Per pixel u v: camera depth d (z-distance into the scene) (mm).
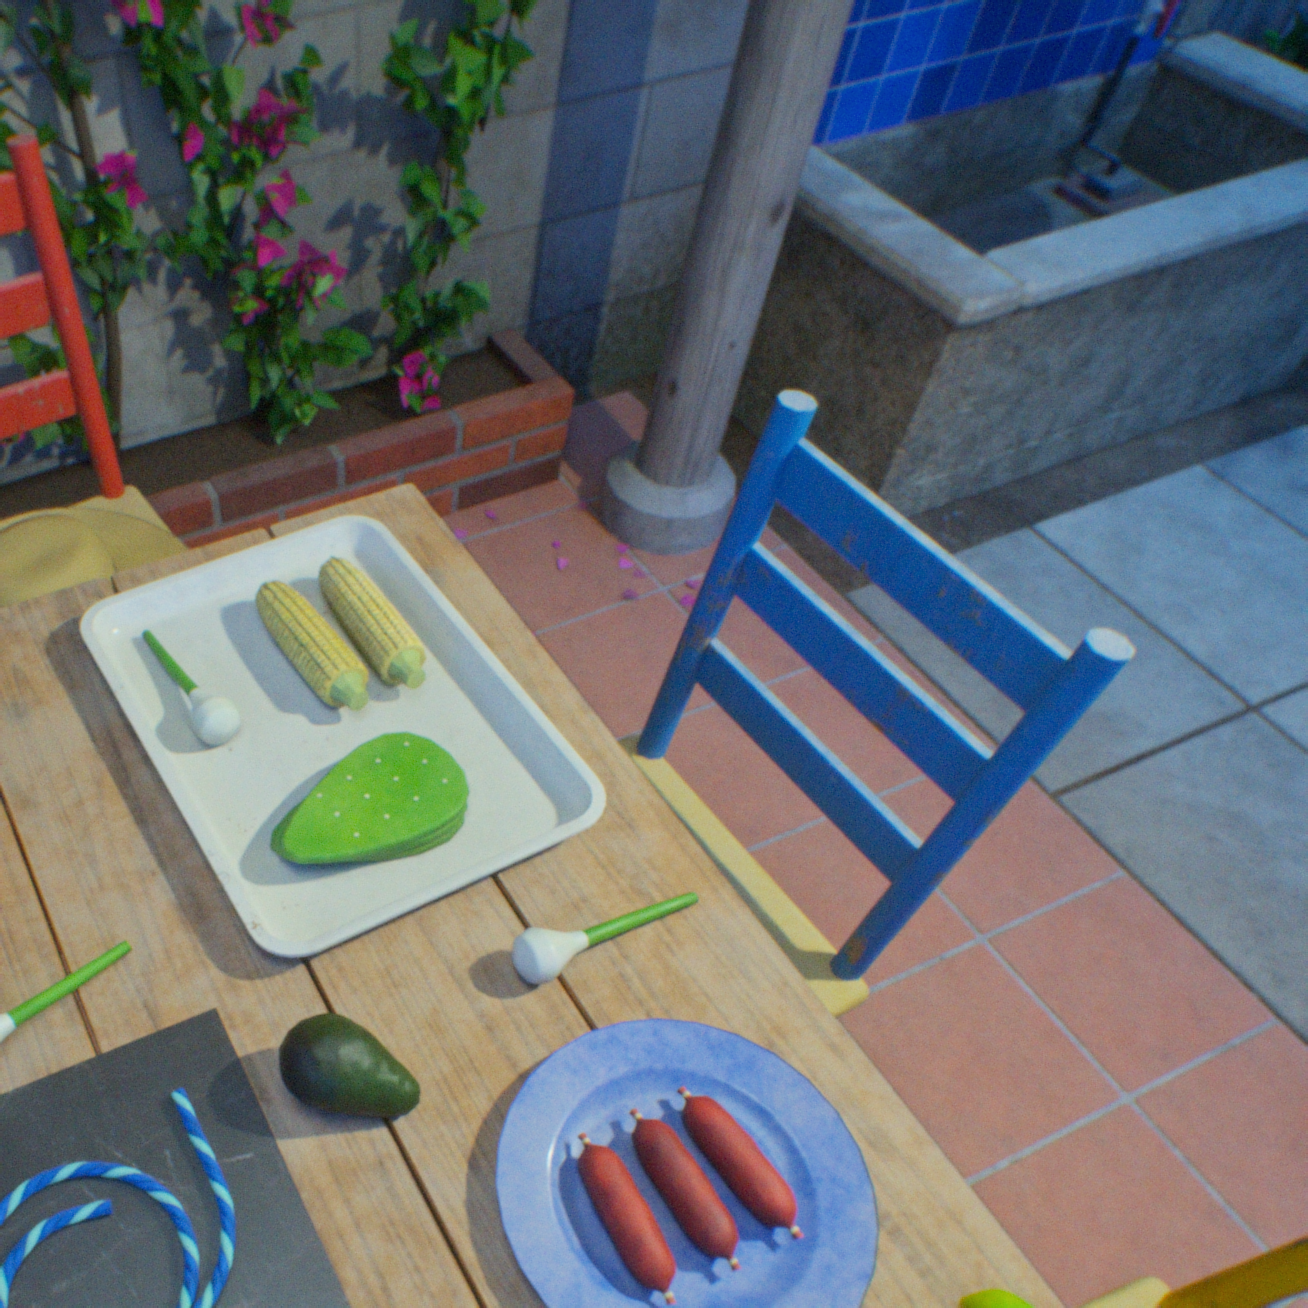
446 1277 716
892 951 1715
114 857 901
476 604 1058
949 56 2197
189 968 844
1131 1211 1491
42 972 843
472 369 2266
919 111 2267
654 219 2255
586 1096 769
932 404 2020
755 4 1553
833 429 2221
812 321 2169
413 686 971
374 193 1968
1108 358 2142
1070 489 2325
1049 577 2171
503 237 2142
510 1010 821
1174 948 1712
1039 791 1882
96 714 986
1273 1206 1493
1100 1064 1610
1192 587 2152
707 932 856
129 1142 766
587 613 2132
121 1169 745
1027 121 2382
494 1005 824
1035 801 1871
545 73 1933
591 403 2499
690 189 2236
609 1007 822
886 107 2226
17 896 881
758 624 2108
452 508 2287
